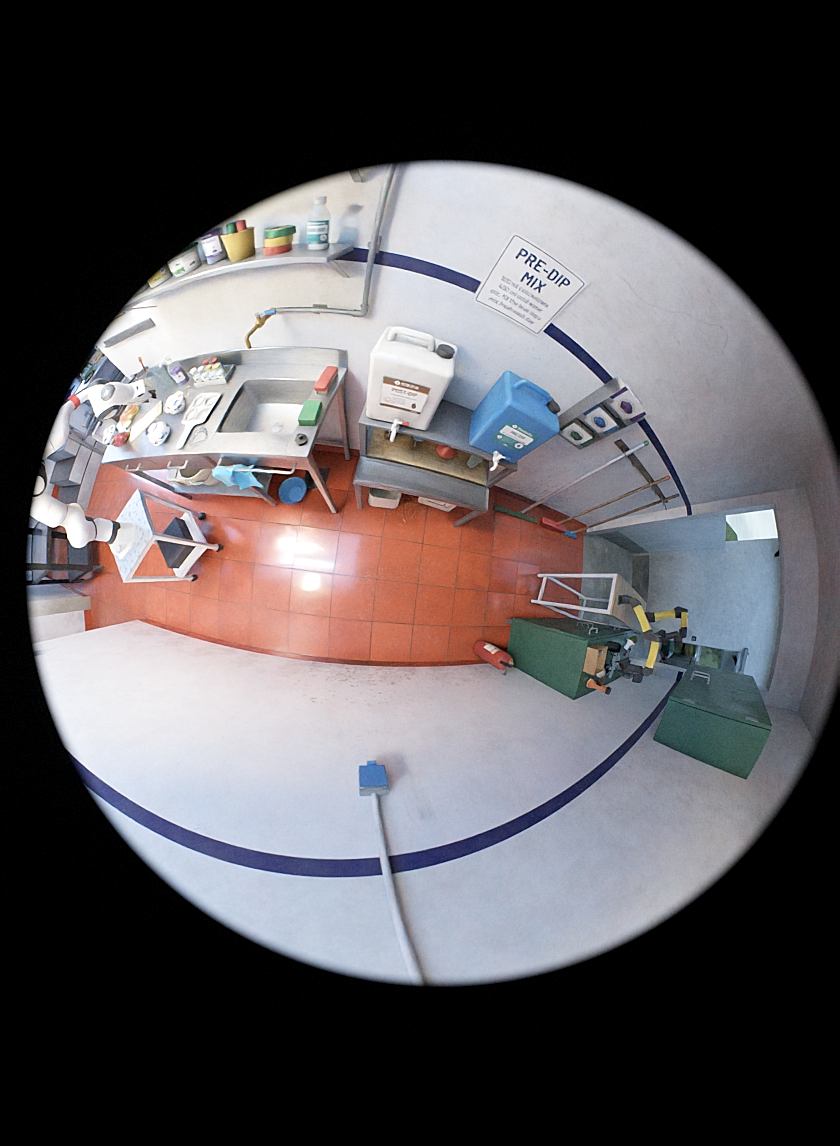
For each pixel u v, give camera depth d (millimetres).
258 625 1193
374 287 277
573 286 191
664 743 453
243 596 1154
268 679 860
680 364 240
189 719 344
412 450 1084
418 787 461
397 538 1572
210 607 1036
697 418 392
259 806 223
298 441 574
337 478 1405
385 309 370
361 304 325
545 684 1301
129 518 347
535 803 381
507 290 272
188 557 821
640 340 260
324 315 349
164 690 366
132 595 652
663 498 1135
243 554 1155
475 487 1253
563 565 2214
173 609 878
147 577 510
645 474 975
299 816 251
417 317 412
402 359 442
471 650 1788
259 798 246
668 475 873
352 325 420
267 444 543
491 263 189
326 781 404
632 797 283
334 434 1157
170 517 853
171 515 857
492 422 700
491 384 718
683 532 1553
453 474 1171
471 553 1788
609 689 935
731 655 2267
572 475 1330
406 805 383
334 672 1176
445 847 253
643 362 334
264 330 321
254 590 1189
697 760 270
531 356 522
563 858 172
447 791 453
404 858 211
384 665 1450
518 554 1968
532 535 2039
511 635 1784
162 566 832
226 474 548
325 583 1387
